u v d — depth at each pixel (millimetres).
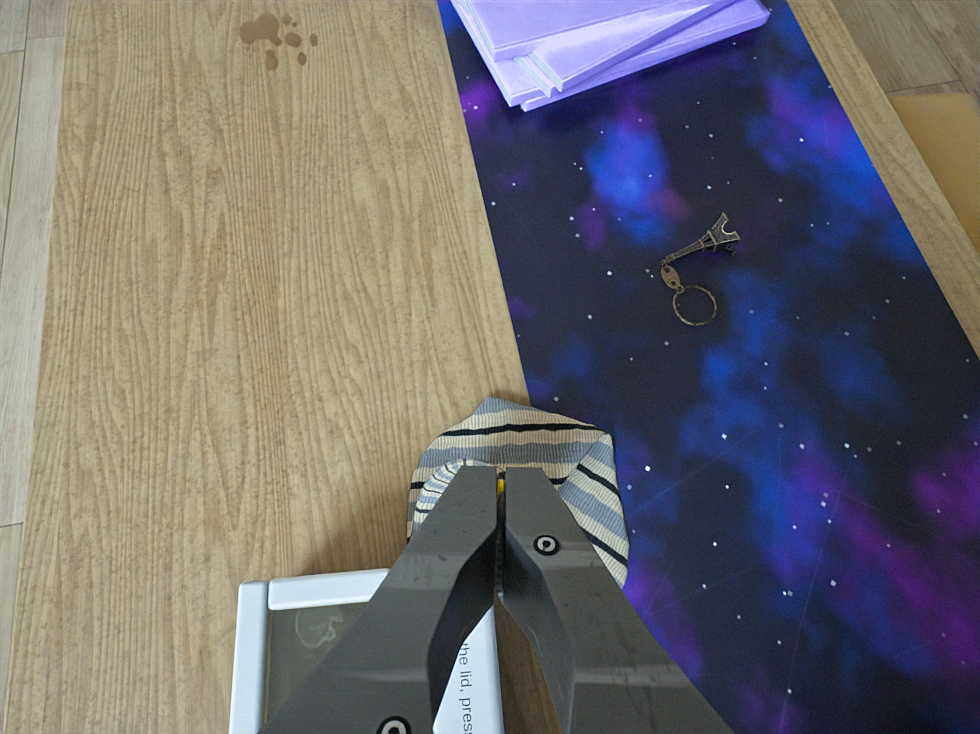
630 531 364
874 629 345
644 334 413
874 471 379
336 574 293
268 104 488
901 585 354
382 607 115
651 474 377
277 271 430
